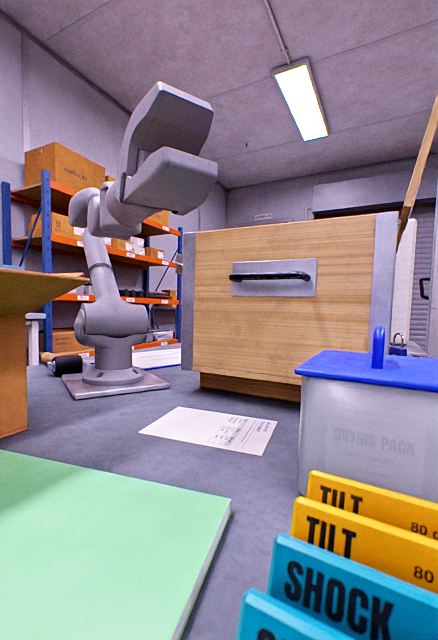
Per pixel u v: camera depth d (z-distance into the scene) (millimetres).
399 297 1315
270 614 79
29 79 2410
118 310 535
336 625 90
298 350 422
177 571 155
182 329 505
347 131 3579
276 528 202
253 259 445
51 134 2589
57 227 2188
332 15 2178
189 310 497
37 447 307
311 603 95
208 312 483
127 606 137
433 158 4030
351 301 389
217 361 480
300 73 2661
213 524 190
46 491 219
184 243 495
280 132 3633
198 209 4653
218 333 477
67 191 2180
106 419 387
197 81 2848
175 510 202
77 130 2800
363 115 3279
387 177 4026
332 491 141
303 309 416
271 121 3425
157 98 298
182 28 2310
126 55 2572
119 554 165
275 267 429
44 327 2104
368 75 2723
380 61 2567
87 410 419
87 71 2760
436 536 121
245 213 5292
